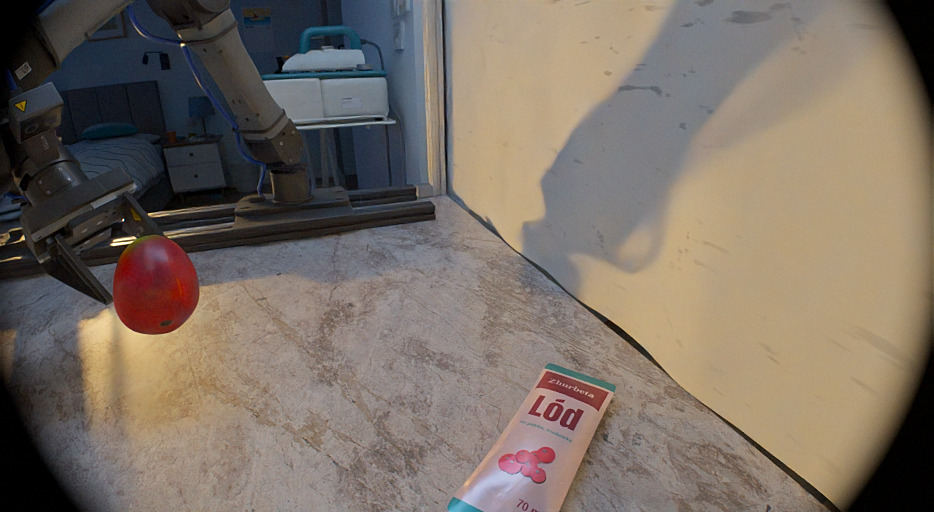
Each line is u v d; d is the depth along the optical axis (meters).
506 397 0.347
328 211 0.696
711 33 0.279
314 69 1.211
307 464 0.283
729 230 0.291
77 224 0.318
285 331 0.436
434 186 0.881
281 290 0.518
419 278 0.546
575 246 0.482
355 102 1.189
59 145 0.342
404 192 0.849
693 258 0.327
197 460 0.280
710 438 0.297
